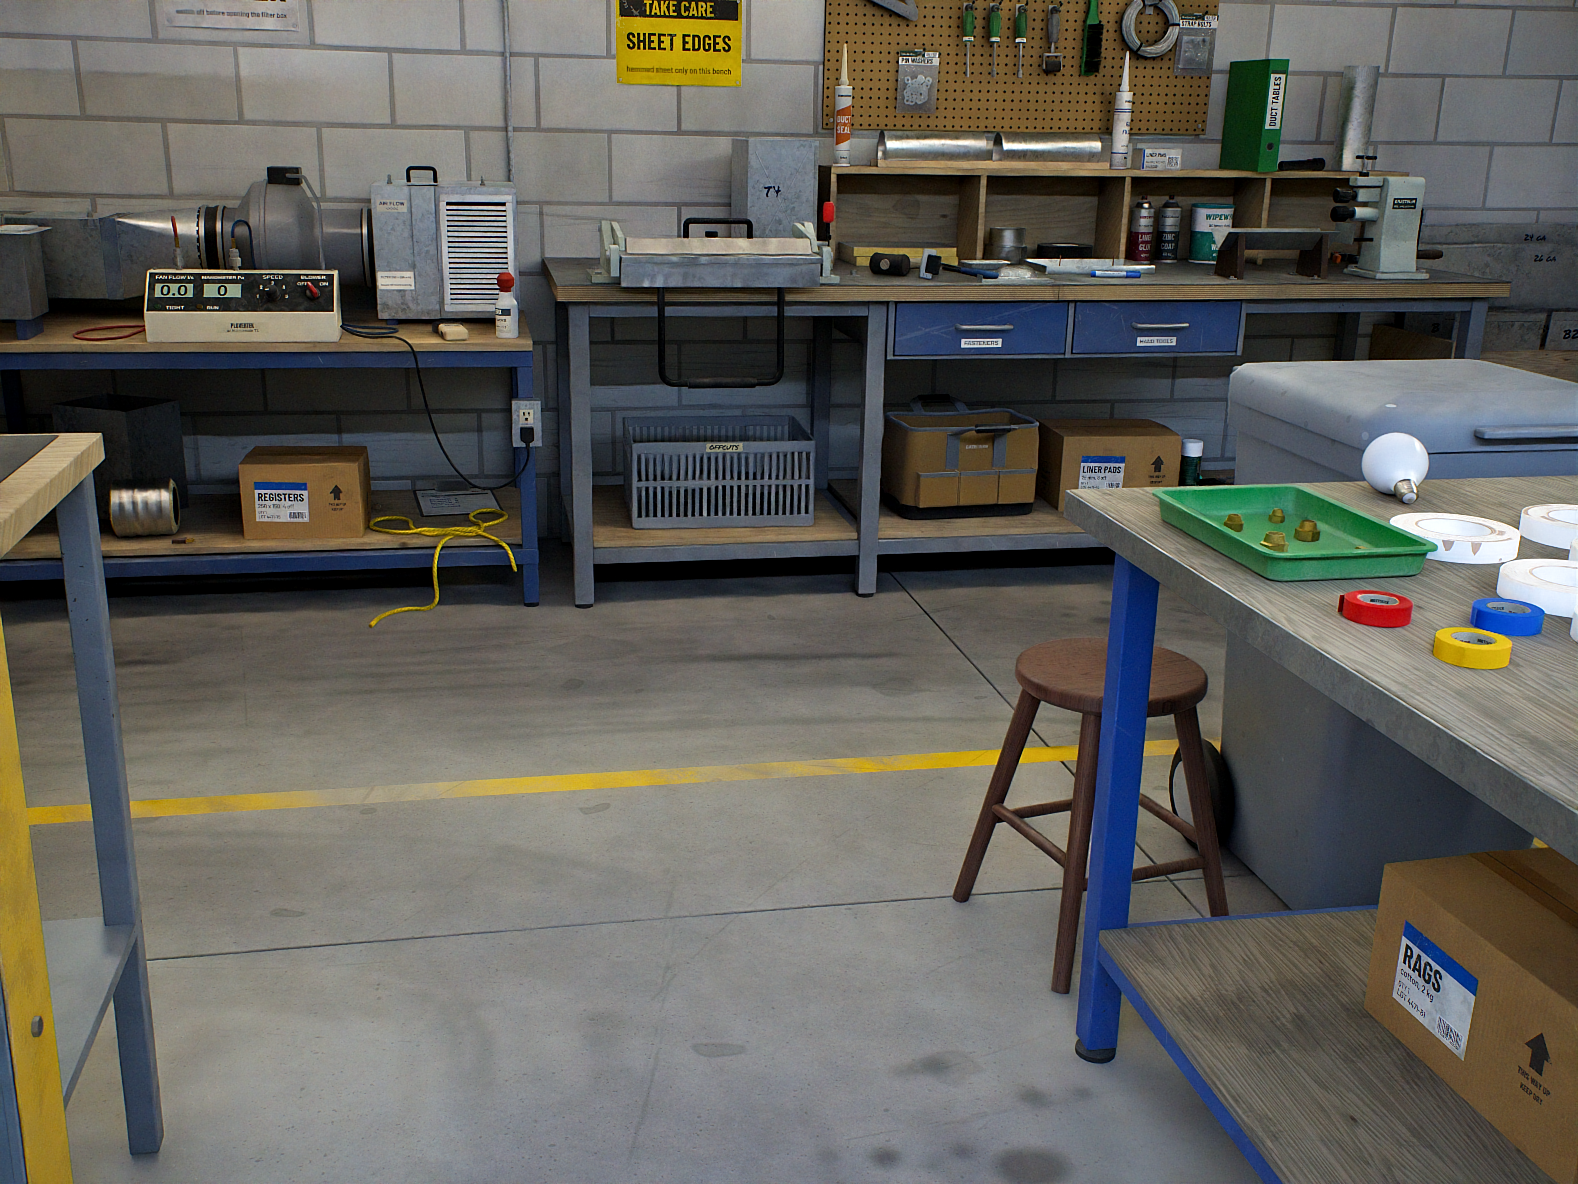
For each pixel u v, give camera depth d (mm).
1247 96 4629
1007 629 4020
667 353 4685
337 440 4577
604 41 4395
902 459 4340
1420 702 1298
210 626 3918
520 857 2740
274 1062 2145
